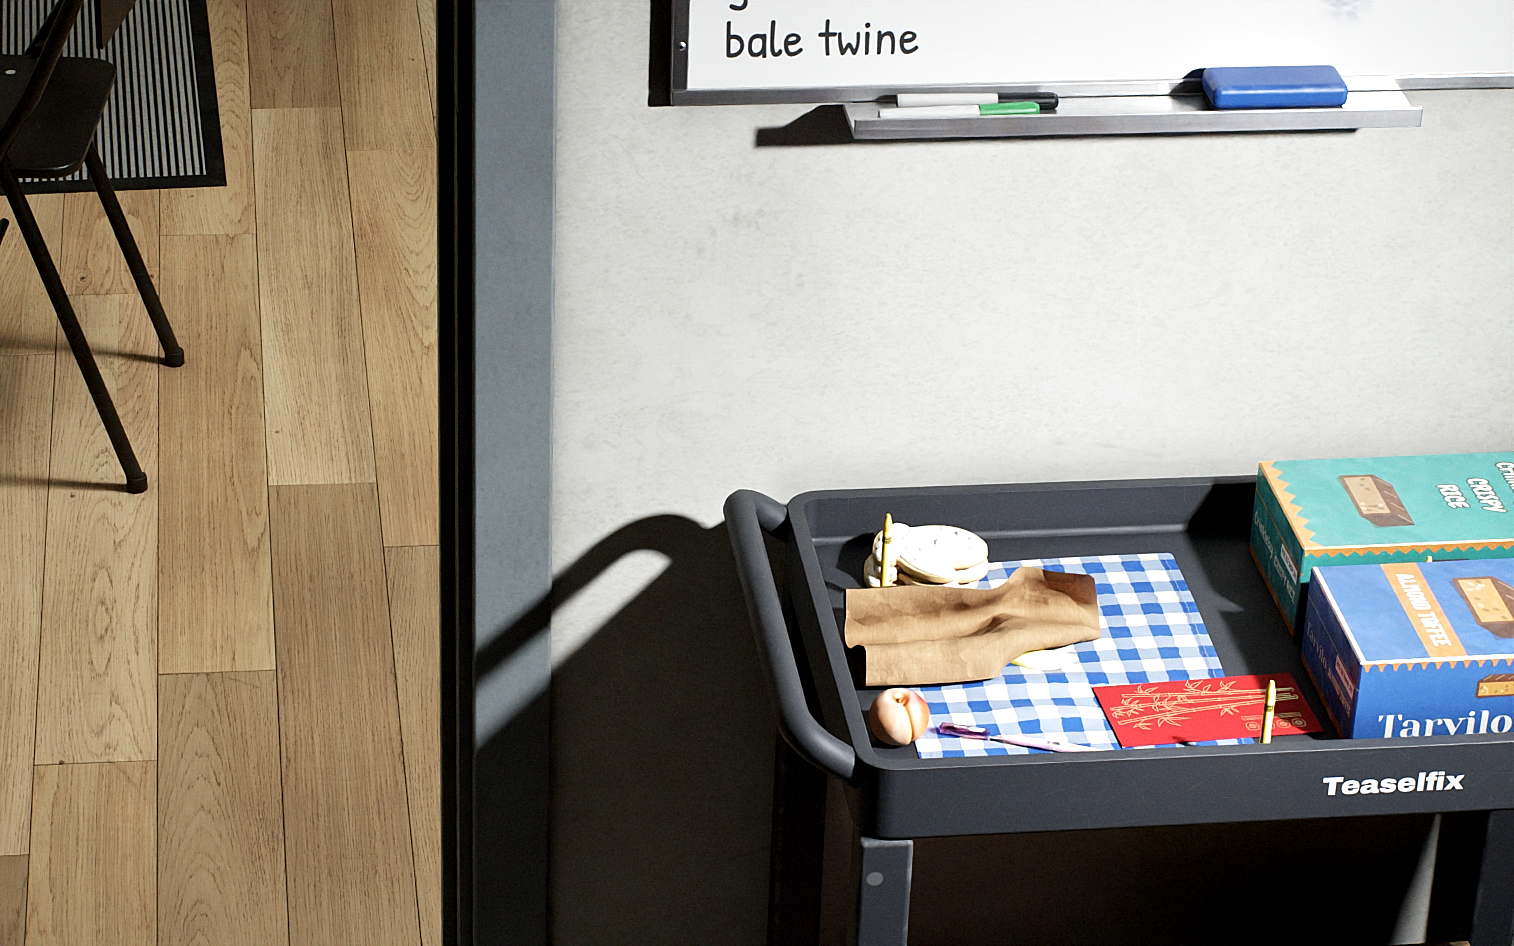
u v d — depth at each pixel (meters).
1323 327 3.421
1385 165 3.348
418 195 5.803
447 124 3.267
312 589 4.803
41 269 4.845
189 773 4.440
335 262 5.598
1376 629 3.127
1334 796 3.078
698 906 3.646
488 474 3.371
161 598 4.773
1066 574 3.244
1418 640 3.114
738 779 3.581
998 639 3.203
